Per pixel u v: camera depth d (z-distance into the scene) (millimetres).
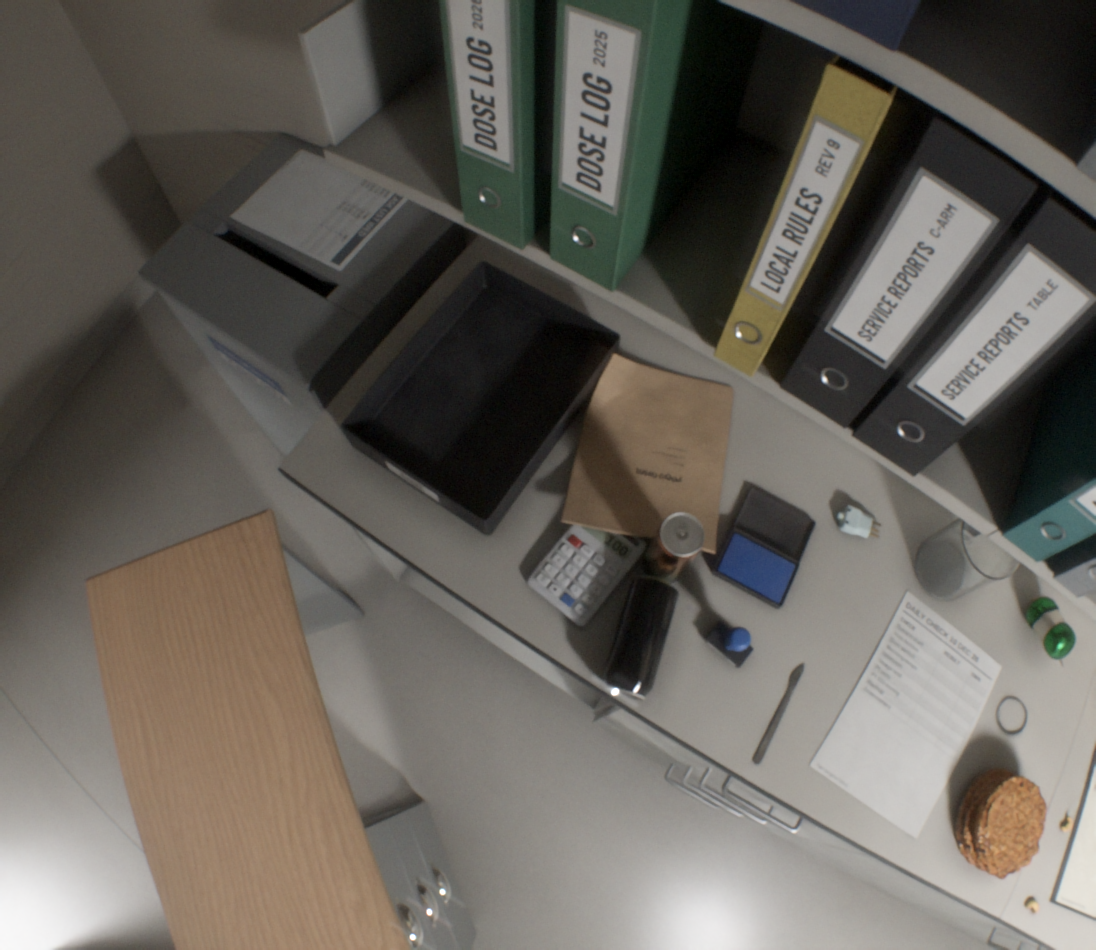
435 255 1194
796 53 588
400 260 1139
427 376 1038
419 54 706
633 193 514
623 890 1579
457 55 456
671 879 1590
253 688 997
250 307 1103
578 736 1716
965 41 297
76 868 1503
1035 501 511
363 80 658
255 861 903
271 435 1783
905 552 963
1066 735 861
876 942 1510
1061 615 862
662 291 627
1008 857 742
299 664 1013
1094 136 248
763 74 636
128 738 955
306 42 552
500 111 489
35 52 1255
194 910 864
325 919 878
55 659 1717
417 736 1704
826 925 1536
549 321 1077
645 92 413
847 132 340
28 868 1485
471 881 1579
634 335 1077
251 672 1005
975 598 940
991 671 899
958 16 309
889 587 944
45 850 1511
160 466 1943
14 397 1813
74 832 1541
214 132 1426
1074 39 316
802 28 307
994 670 899
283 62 1056
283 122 1238
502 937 1528
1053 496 479
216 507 1902
